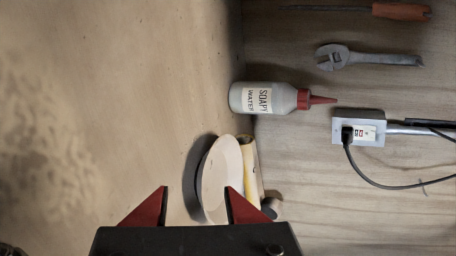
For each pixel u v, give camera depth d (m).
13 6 0.113
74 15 0.164
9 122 0.121
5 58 0.114
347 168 0.673
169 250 0.076
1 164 0.116
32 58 0.134
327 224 0.780
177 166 0.340
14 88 0.123
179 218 0.344
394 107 0.585
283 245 0.094
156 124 0.292
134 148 0.256
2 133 0.117
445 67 0.533
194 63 0.363
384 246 0.816
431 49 0.517
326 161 0.667
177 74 0.326
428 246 0.808
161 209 0.120
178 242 0.080
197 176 0.369
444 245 0.803
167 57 0.301
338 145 0.642
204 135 0.410
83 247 0.184
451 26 0.491
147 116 0.275
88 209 0.193
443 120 0.589
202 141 0.405
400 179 0.680
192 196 0.379
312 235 0.810
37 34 0.135
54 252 0.154
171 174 0.327
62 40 0.157
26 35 0.127
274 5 0.493
